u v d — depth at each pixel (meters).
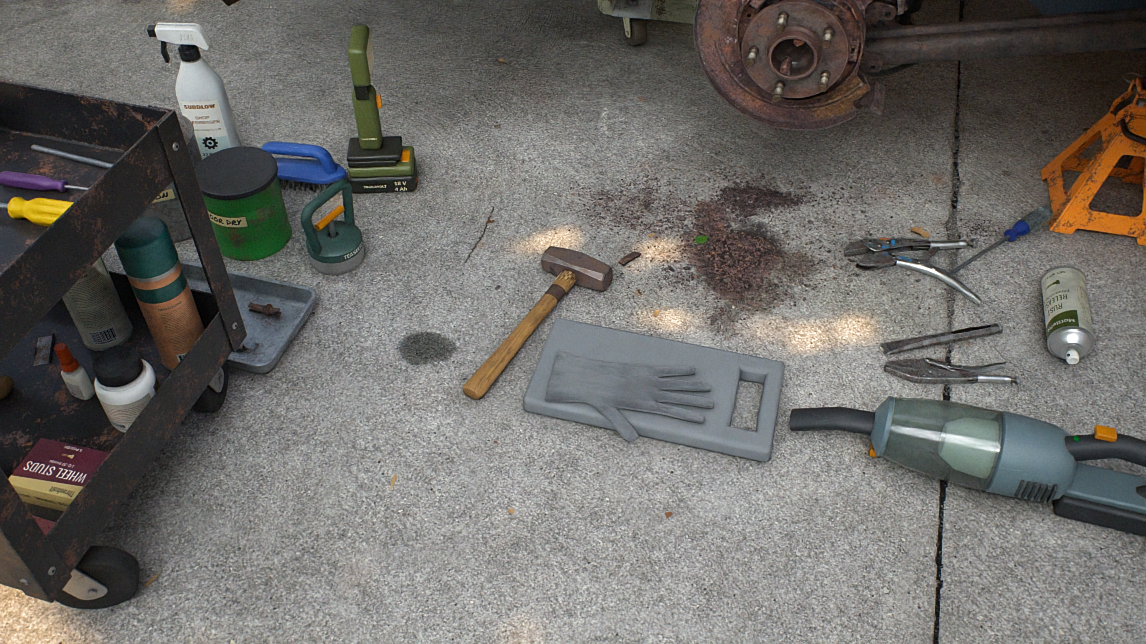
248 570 1.268
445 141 1.942
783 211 1.792
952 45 1.549
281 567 1.271
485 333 1.571
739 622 1.220
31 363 1.333
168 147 1.123
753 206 1.800
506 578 1.262
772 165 1.890
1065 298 1.543
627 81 2.100
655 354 1.499
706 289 1.645
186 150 1.156
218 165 1.645
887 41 1.575
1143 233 1.719
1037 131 1.975
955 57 1.560
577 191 1.831
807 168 1.884
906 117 2.008
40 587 1.064
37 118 1.187
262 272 1.670
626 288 1.646
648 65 2.146
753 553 1.289
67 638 1.201
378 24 2.268
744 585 1.256
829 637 1.206
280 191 1.677
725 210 1.791
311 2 2.340
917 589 1.253
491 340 1.560
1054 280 1.583
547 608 1.232
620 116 2.006
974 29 1.554
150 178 1.107
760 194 1.823
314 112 2.012
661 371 1.463
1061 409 1.465
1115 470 1.386
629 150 1.923
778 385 1.457
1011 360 1.534
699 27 1.511
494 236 1.739
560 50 2.189
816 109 1.542
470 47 2.197
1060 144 1.943
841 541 1.302
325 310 1.606
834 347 1.552
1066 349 1.507
